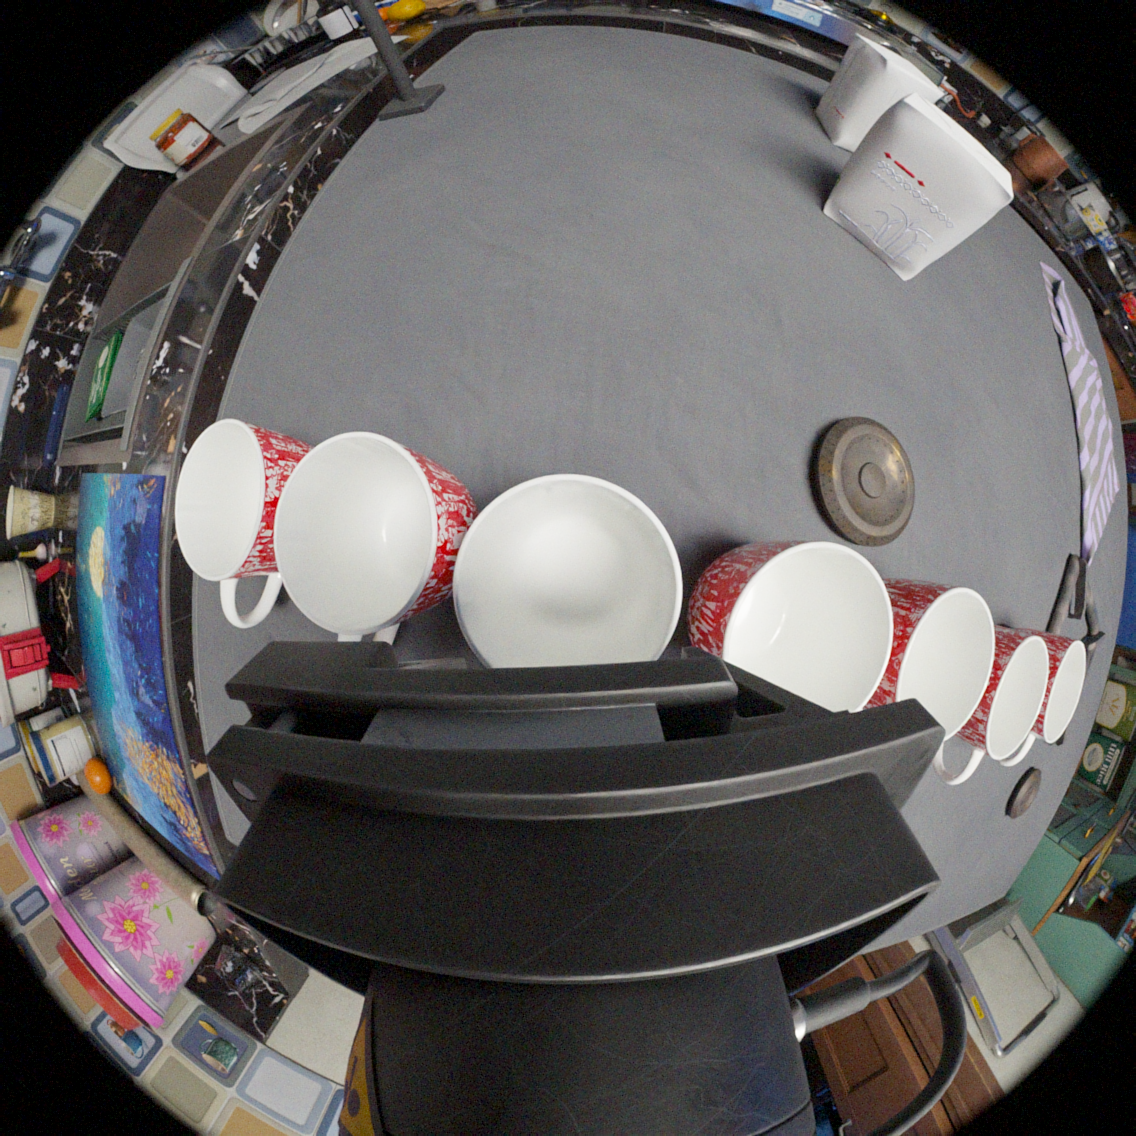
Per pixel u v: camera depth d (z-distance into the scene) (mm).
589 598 232
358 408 230
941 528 221
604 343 220
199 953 256
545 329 220
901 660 143
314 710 59
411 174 204
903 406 213
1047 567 215
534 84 181
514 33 155
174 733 267
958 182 71
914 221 133
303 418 232
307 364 227
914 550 224
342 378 228
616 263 212
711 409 222
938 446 214
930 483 218
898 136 74
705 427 223
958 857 254
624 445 227
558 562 230
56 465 247
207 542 171
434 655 245
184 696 279
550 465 230
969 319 194
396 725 51
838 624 184
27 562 228
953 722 149
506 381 225
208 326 220
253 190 197
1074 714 228
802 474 223
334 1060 244
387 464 194
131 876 237
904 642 144
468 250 214
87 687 281
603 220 208
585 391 224
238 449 177
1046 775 239
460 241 213
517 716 52
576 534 228
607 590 231
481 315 220
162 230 238
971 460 212
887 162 102
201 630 255
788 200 195
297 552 162
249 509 211
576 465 229
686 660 58
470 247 214
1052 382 187
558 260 214
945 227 116
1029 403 197
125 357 275
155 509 239
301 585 158
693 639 192
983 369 200
